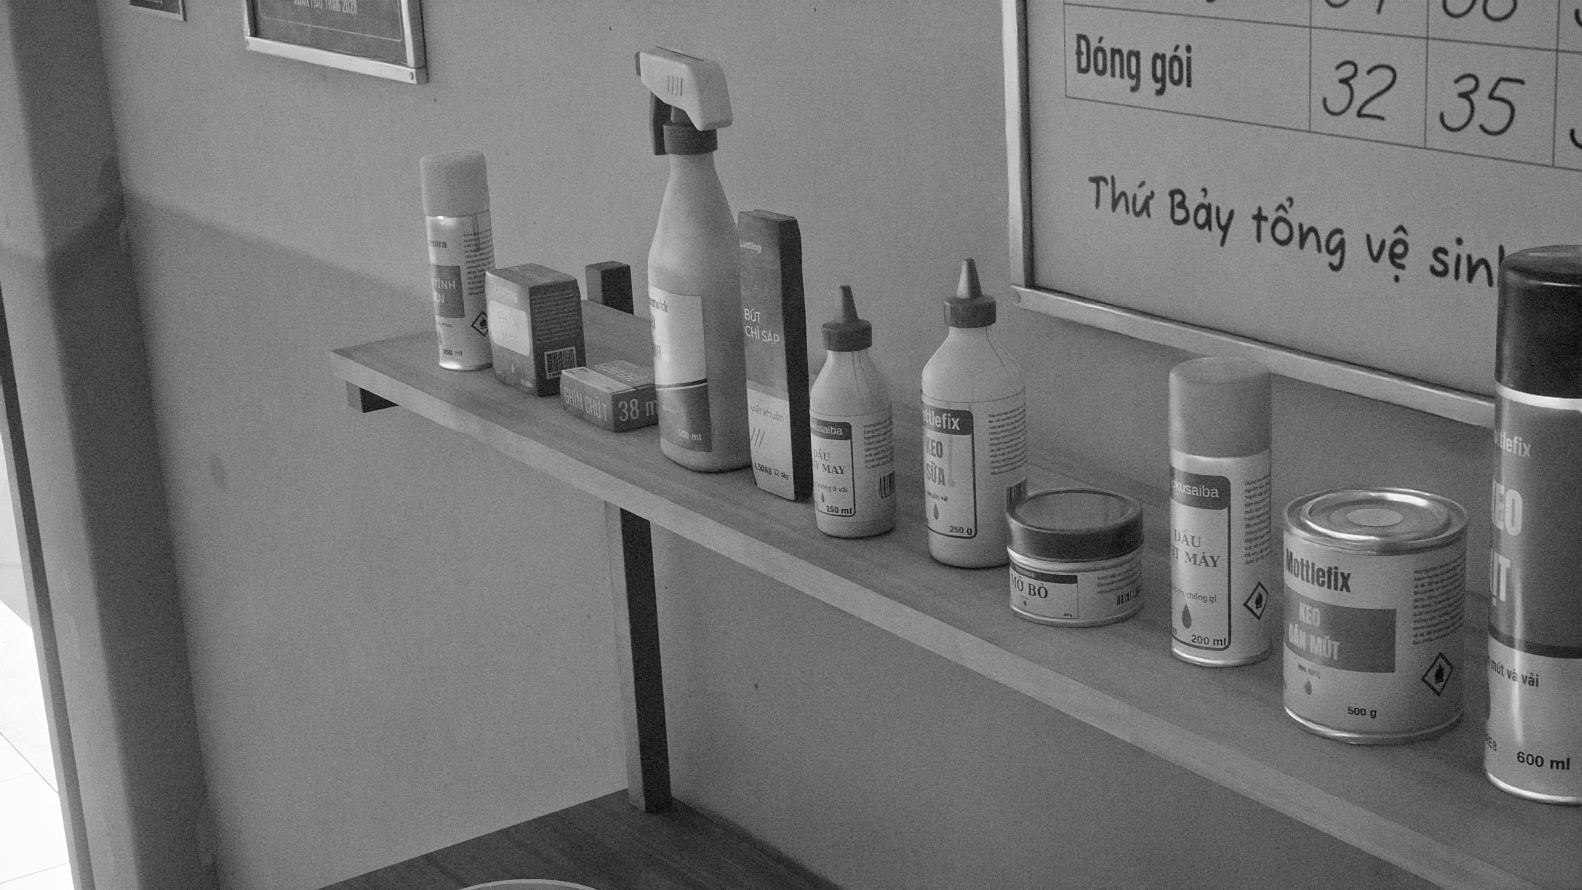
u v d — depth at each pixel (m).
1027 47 1.585
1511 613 1.026
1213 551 1.187
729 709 2.134
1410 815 1.034
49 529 3.497
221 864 3.543
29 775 4.474
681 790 2.245
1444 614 1.094
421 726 2.761
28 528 3.753
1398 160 1.336
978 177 1.669
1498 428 1.016
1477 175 1.291
